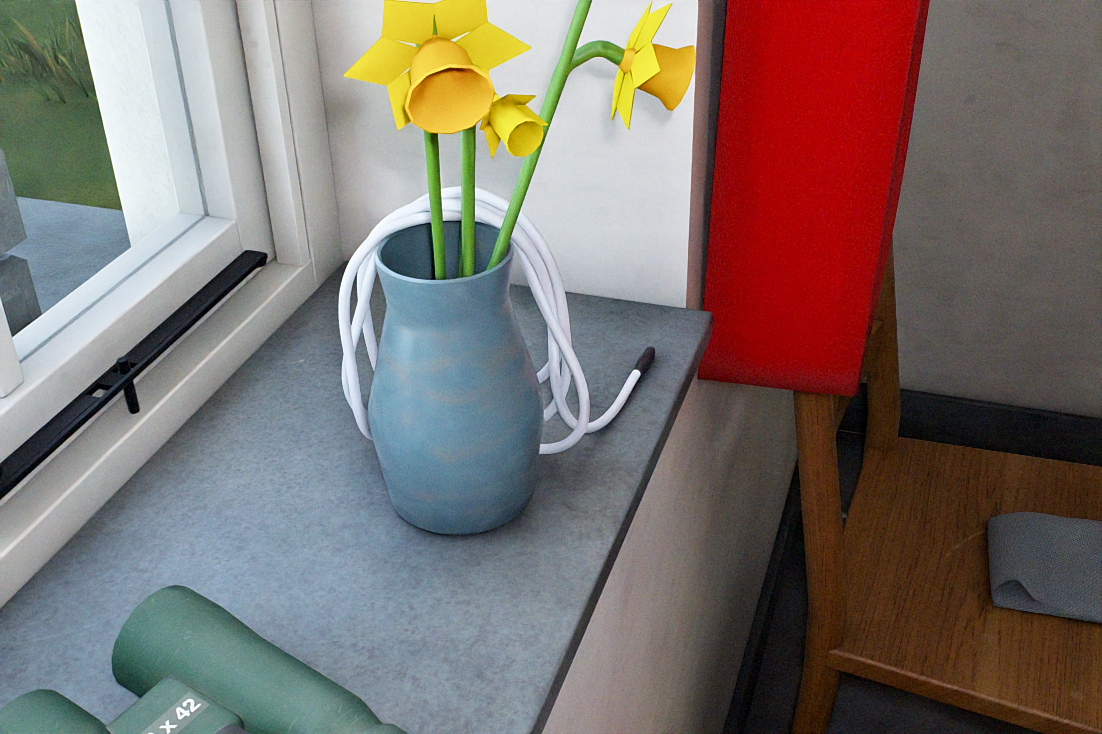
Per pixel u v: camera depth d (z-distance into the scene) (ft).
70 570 2.130
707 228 2.957
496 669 1.915
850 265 2.869
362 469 2.351
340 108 2.857
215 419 2.501
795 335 2.993
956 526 4.269
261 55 2.616
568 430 2.441
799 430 3.451
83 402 2.243
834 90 2.656
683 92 1.875
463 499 2.102
